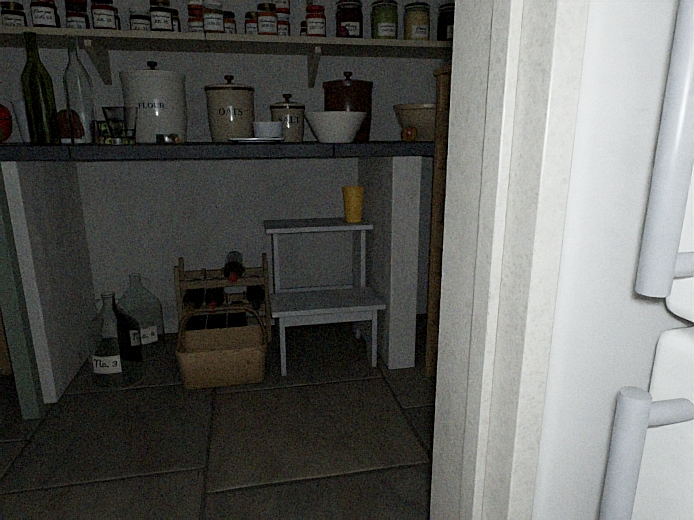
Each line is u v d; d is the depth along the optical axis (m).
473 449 0.542
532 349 0.453
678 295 0.389
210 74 1.892
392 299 1.710
